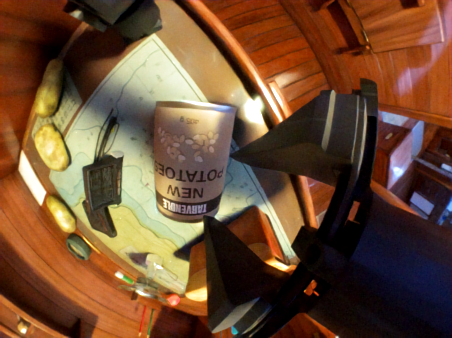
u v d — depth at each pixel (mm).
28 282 120
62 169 175
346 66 537
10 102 79
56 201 213
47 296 147
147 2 72
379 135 772
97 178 163
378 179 825
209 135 120
